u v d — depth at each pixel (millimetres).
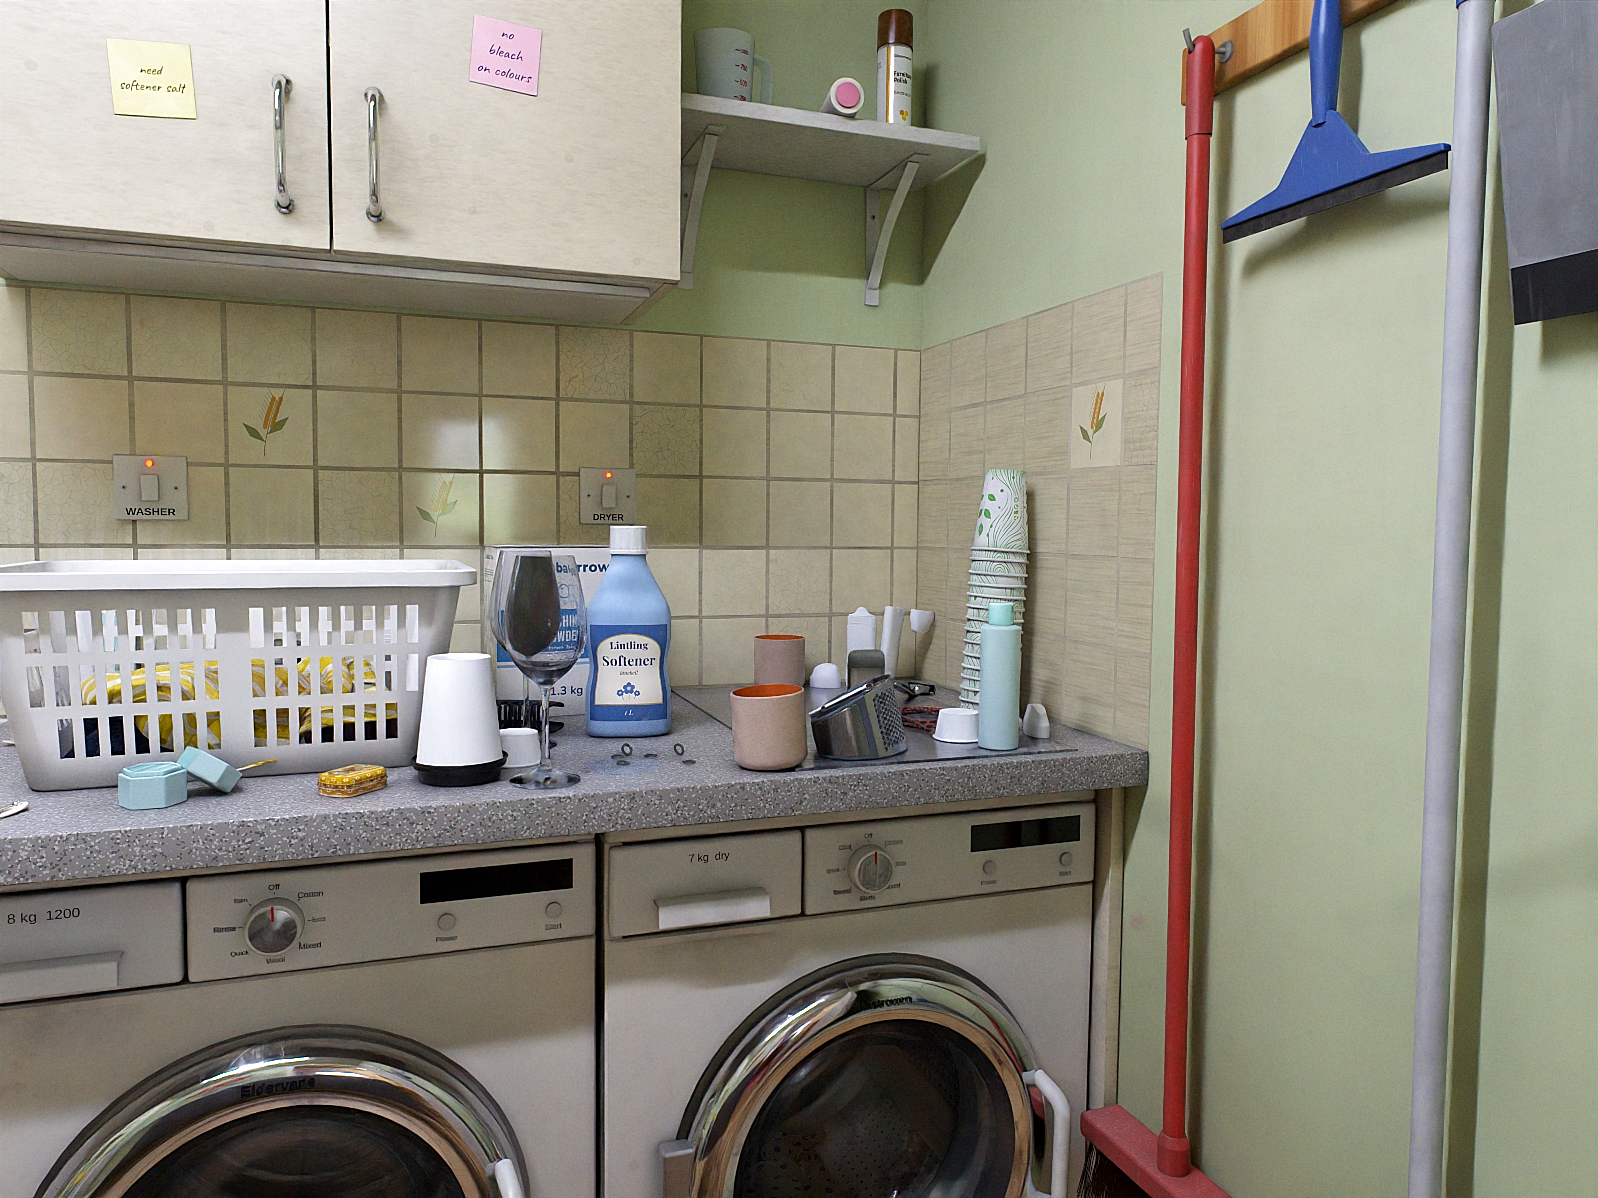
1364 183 934
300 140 1195
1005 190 1560
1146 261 1267
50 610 998
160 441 1446
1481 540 878
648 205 1329
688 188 1663
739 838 1169
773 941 1194
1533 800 840
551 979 1132
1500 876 866
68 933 976
